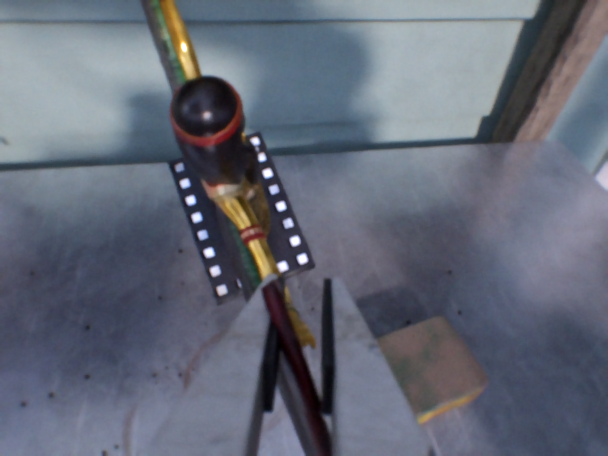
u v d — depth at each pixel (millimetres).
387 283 416
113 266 408
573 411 342
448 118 645
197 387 73
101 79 503
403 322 387
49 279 394
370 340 86
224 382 74
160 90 524
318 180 513
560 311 407
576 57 513
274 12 476
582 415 340
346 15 492
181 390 333
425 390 312
